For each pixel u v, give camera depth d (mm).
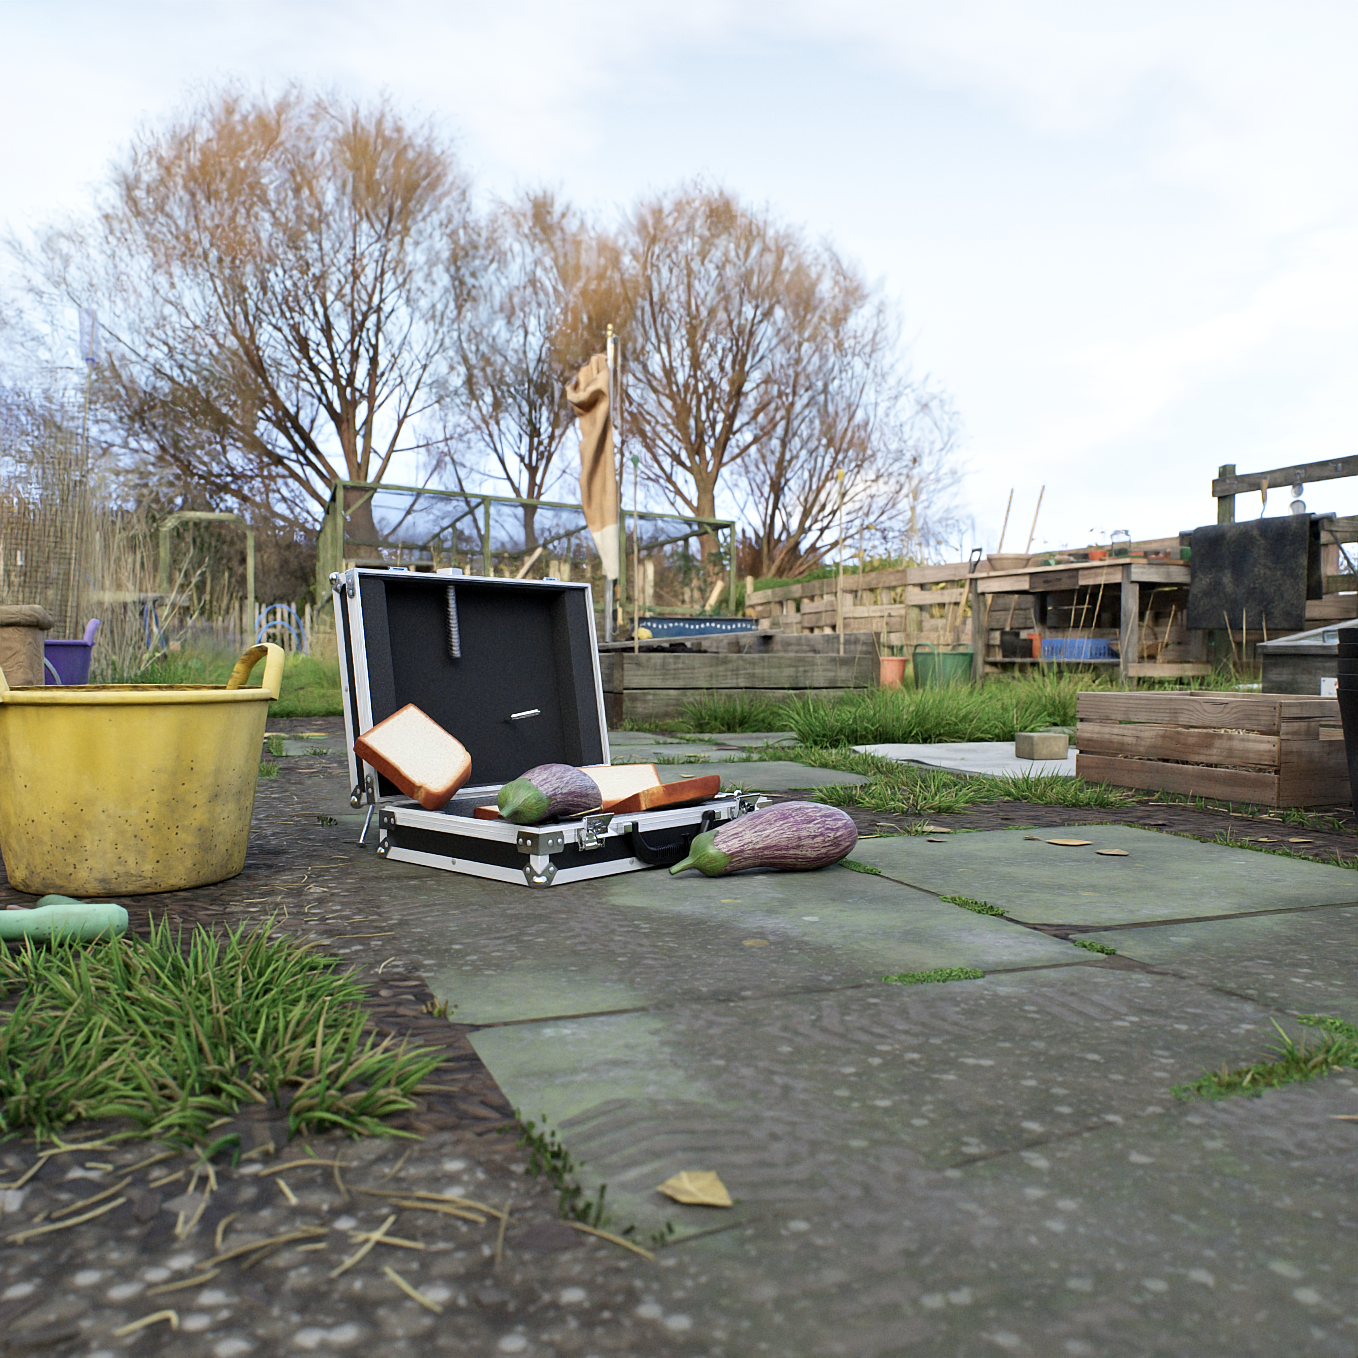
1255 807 2179
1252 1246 565
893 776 2764
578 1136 685
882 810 2119
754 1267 541
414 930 1194
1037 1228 580
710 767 2937
